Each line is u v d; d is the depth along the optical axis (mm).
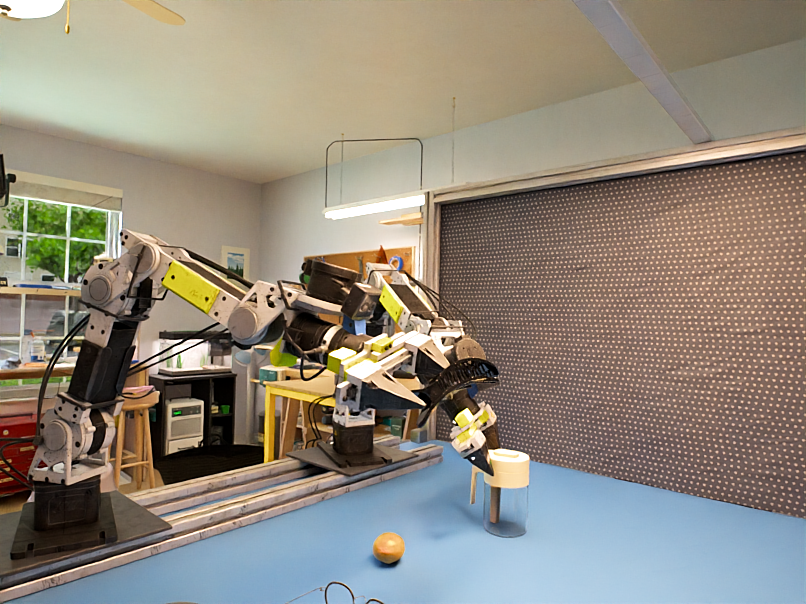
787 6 1945
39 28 2235
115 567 755
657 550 858
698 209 1154
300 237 4467
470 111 3061
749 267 1087
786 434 1034
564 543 879
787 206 1045
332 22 2156
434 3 2006
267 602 676
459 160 3356
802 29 2094
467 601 691
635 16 2051
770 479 1050
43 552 688
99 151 3865
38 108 3146
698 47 2267
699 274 1149
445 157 3434
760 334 1070
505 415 1459
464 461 1372
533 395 1400
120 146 3863
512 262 1458
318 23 2165
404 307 1009
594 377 1296
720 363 1117
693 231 1159
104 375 763
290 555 812
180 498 991
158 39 2317
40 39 2328
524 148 3042
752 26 2088
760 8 1965
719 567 800
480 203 1539
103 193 3871
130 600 670
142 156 4099
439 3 2006
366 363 603
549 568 789
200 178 4461
